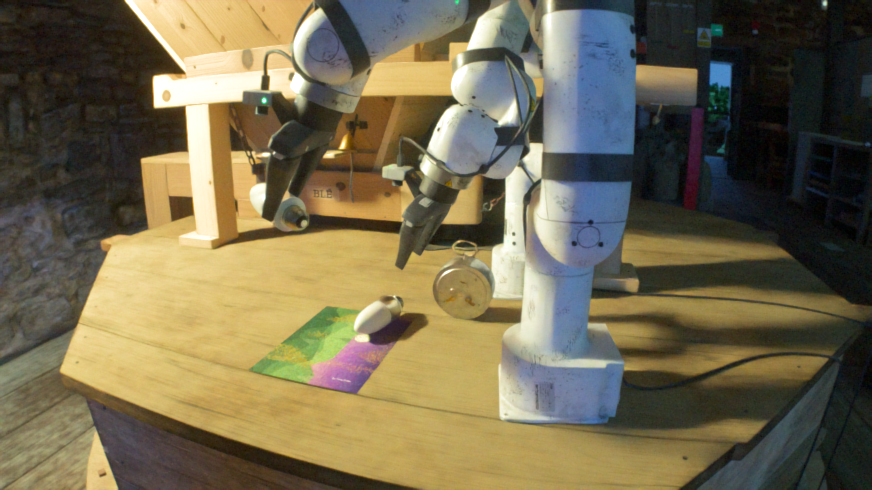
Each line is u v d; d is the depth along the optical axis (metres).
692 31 3.952
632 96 0.379
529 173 0.851
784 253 1.160
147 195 1.628
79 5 1.816
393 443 0.505
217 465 0.558
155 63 2.389
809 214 4.541
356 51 0.428
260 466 0.532
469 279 0.783
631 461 0.464
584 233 0.405
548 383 0.527
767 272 1.018
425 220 0.656
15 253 1.672
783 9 5.967
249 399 0.573
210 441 0.511
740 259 1.115
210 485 0.577
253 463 0.535
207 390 0.585
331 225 1.424
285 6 1.013
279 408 0.559
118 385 0.574
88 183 2.045
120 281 0.948
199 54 1.155
